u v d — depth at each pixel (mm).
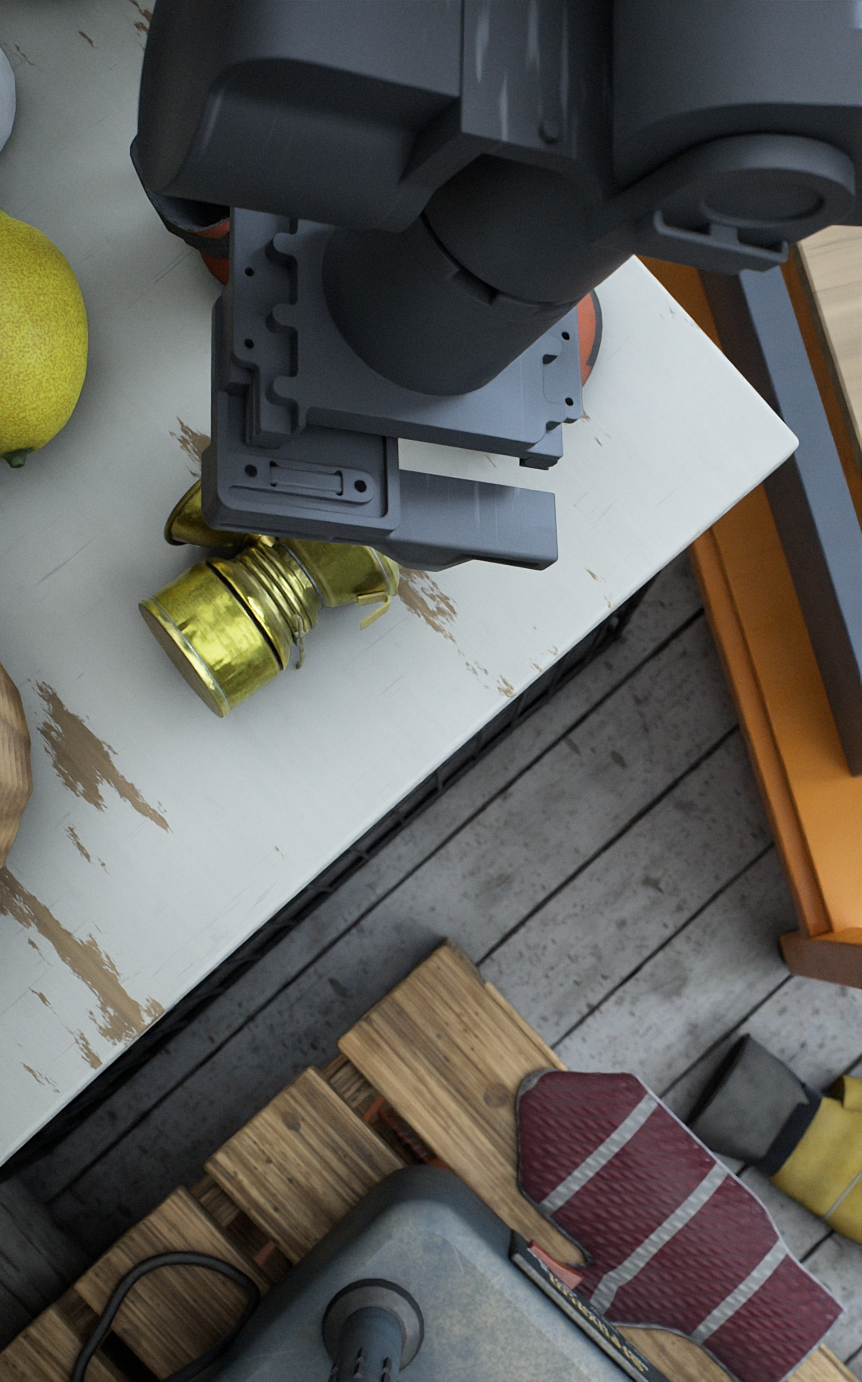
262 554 630
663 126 309
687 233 334
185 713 669
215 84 317
